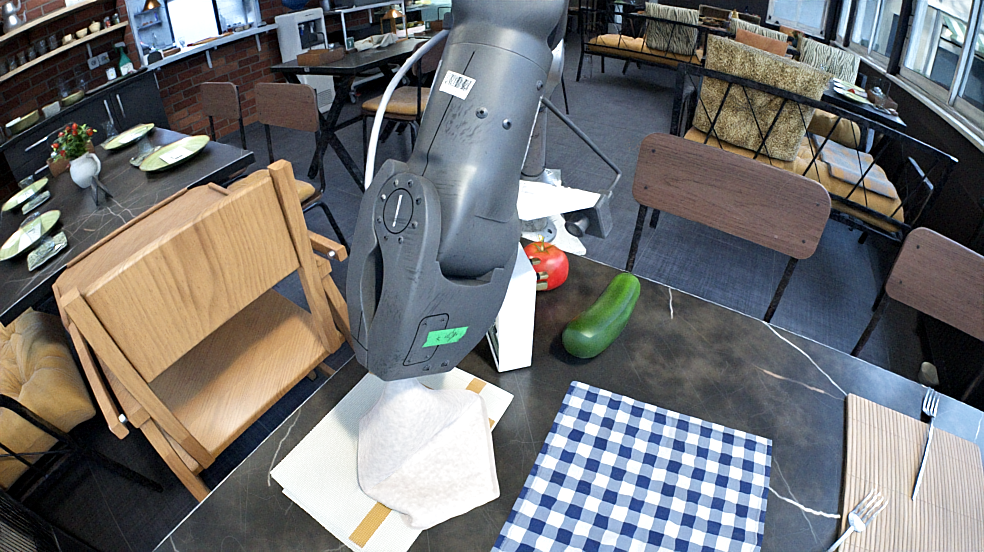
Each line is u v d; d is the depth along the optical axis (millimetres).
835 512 290
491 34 208
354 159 2701
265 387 670
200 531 299
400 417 293
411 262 217
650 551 294
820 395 394
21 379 748
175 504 962
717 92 1492
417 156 234
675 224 2020
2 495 434
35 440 646
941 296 547
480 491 340
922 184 1694
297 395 1296
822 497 305
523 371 448
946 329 1077
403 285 220
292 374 693
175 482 1016
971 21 1112
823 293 1602
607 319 435
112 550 806
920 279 567
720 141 1693
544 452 374
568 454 371
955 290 523
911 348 1308
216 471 1064
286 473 347
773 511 305
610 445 374
